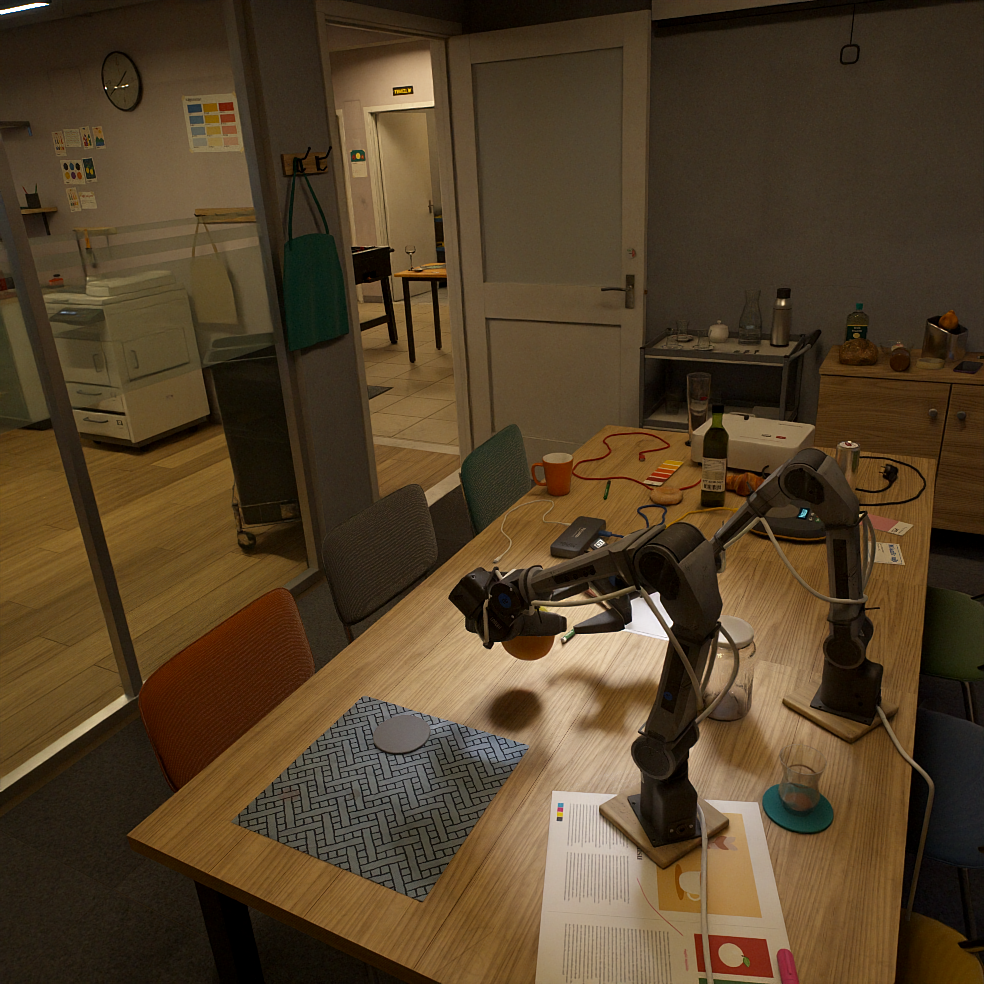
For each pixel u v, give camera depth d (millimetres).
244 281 5065
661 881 1074
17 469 4970
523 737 1352
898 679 1439
